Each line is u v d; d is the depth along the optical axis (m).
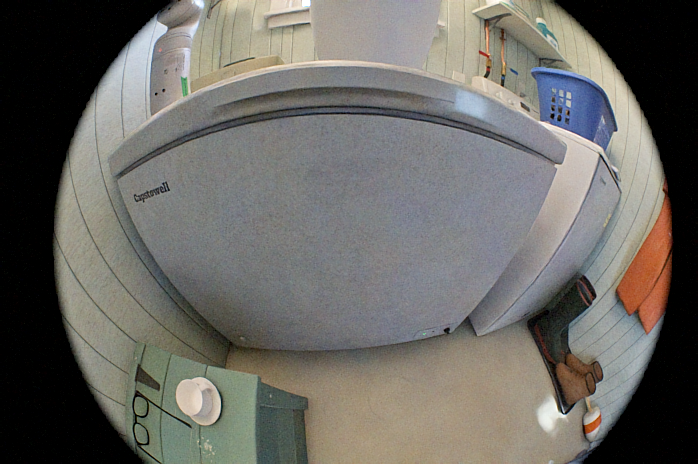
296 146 0.196
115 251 0.151
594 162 0.169
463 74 0.534
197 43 0.180
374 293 0.410
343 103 0.171
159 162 0.150
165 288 0.327
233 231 0.258
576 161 0.228
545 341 0.579
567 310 0.482
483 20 0.286
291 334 0.519
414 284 0.408
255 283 0.344
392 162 0.225
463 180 0.251
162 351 0.189
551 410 0.301
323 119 0.180
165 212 0.204
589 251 0.442
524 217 0.318
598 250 0.421
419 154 0.221
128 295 0.180
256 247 0.286
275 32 0.349
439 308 0.516
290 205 0.247
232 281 0.334
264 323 0.461
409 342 0.717
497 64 0.465
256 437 0.142
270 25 0.310
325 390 0.545
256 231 0.265
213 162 0.183
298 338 0.544
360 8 0.105
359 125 0.190
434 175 0.242
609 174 0.169
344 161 0.218
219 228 0.249
